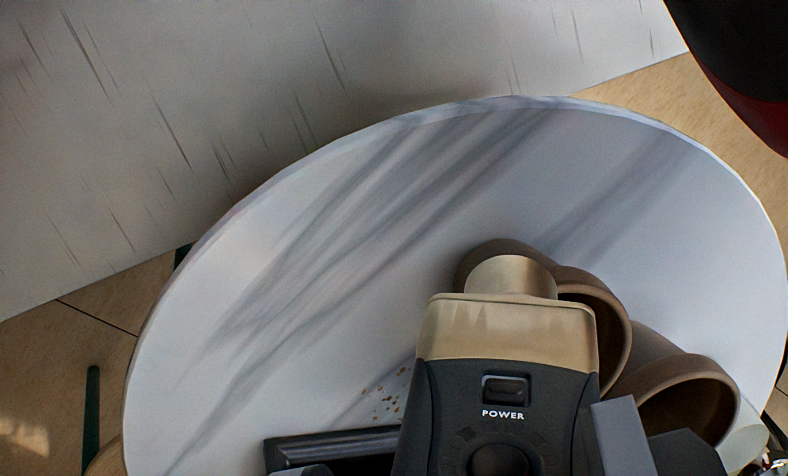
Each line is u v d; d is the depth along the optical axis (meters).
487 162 0.445
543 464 0.090
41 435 1.363
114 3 0.493
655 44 0.602
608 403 0.076
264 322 0.471
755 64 0.238
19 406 1.316
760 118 0.265
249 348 0.479
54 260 0.586
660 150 0.468
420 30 0.554
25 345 1.250
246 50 0.533
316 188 0.430
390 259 0.467
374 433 0.532
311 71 0.553
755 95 0.252
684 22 0.261
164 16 0.506
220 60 0.533
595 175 0.467
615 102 1.253
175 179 0.574
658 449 0.072
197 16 0.512
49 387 1.308
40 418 1.341
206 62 0.531
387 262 0.467
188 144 0.561
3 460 1.377
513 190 0.460
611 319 0.421
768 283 0.558
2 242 0.567
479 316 0.115
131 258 0.602
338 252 0.456
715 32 0.243
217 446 0.520
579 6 0.570
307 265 0.456
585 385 0.103
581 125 0.446
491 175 0.451
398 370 0.517
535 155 0.450
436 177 0.443
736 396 0.467
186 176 0.575
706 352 0.583
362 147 0.422
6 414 1.319
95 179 0.558
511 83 0.594
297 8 0.525
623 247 0.504
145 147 0.555
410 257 0.469
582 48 0.590
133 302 1.254
